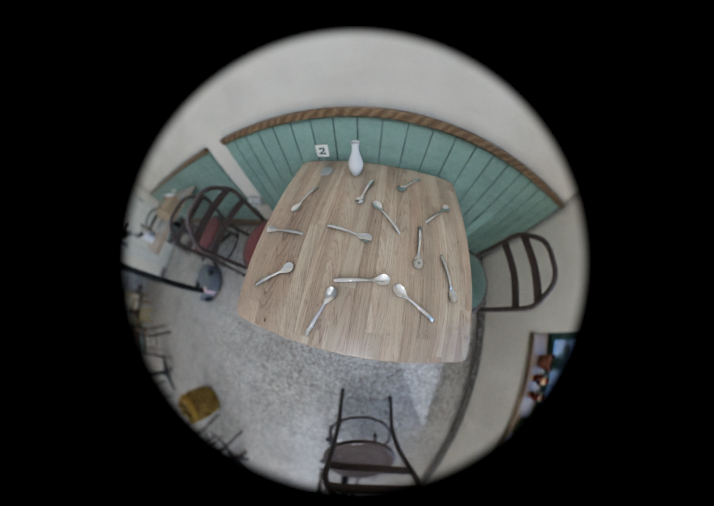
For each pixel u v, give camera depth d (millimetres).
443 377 775
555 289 281
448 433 527
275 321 301
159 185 514
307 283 334
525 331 422
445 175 481
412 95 233
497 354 576
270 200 885
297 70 171
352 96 273
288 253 364
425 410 675
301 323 301
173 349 733
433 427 588
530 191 310
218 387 686
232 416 572
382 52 117
